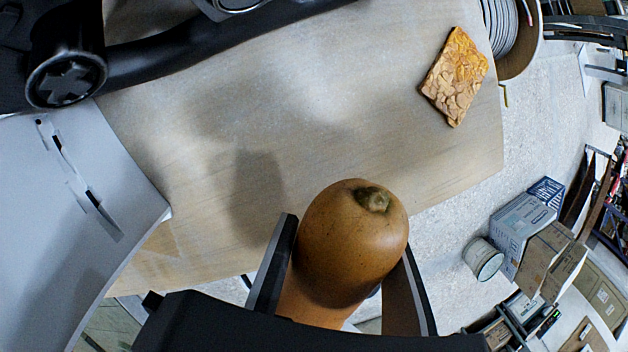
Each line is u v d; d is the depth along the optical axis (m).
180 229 0.185
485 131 0.169
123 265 0.104
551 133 1.005
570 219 1.180
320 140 0.165
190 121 0.154
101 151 0.128
